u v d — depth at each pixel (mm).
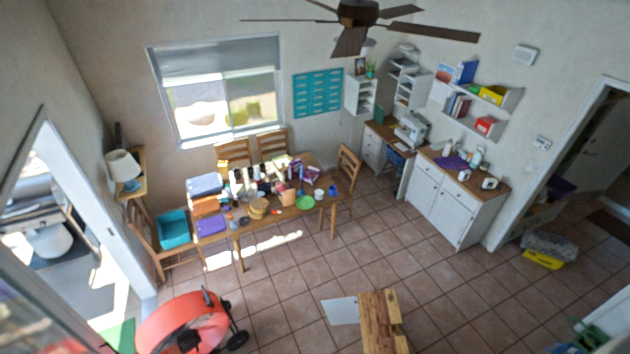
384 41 3720
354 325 2825
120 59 2628
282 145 3982
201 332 2381
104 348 1687
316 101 3778
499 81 2904
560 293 3137
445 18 3271
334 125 4176
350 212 3776
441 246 3569
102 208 2196
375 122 4358
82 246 3274
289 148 4065
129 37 2563
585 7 2180
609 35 2101
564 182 3689
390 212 3982
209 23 2765
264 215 2861
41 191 2660
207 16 2725
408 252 3489
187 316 2127
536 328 2851
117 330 2729
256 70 3257
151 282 2900
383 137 4043
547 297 3100
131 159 2467
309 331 2772
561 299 3085
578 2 2208
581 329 2786
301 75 3474
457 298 3063
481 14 2895
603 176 3921
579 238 3722
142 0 2455
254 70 3238
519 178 2973
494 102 2779
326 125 4112
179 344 2165
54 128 1767
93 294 2993
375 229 3746
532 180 2860
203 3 2653
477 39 1432
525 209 3102
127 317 2826
